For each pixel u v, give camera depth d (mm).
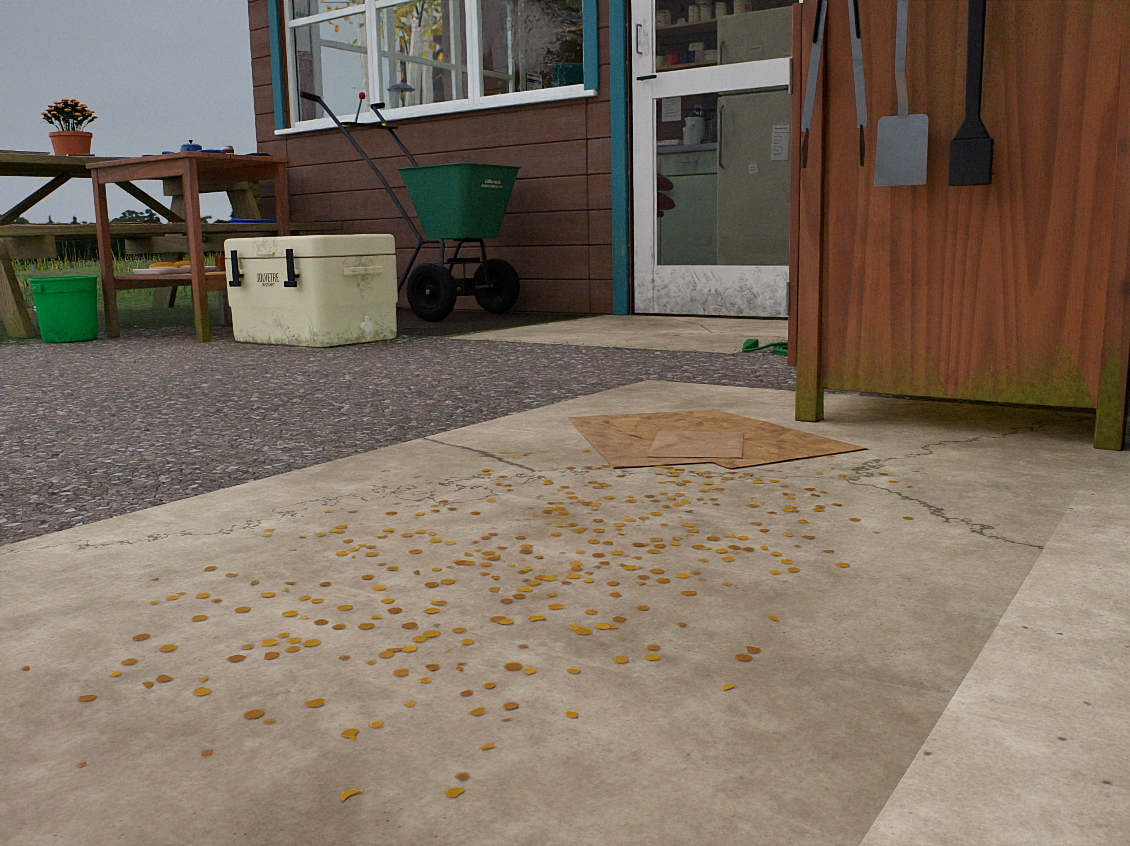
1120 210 1406
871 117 1600
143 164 3459
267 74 5231
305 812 571
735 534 1095
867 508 1186
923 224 1583
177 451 1600
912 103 1559
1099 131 1414
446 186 3997
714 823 553
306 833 550
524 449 1562
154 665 777
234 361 2845
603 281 4256
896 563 985
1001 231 1517
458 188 3971
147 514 1223
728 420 1753
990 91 1490
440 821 560
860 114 1553
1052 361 1506
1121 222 1408
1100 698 685
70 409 2051
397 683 740
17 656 795
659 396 2054
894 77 1567
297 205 5269
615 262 4187
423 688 731
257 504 1262
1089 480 1292
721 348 2907
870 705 688
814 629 825
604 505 1226
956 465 1394
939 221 1568
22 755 636
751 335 3269
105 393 2270
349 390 2228
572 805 575
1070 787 575
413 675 754
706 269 3975
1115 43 1381
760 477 1350
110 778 608
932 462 1416
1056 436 1576
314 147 5120
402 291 4938
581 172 4223
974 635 803
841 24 1600
